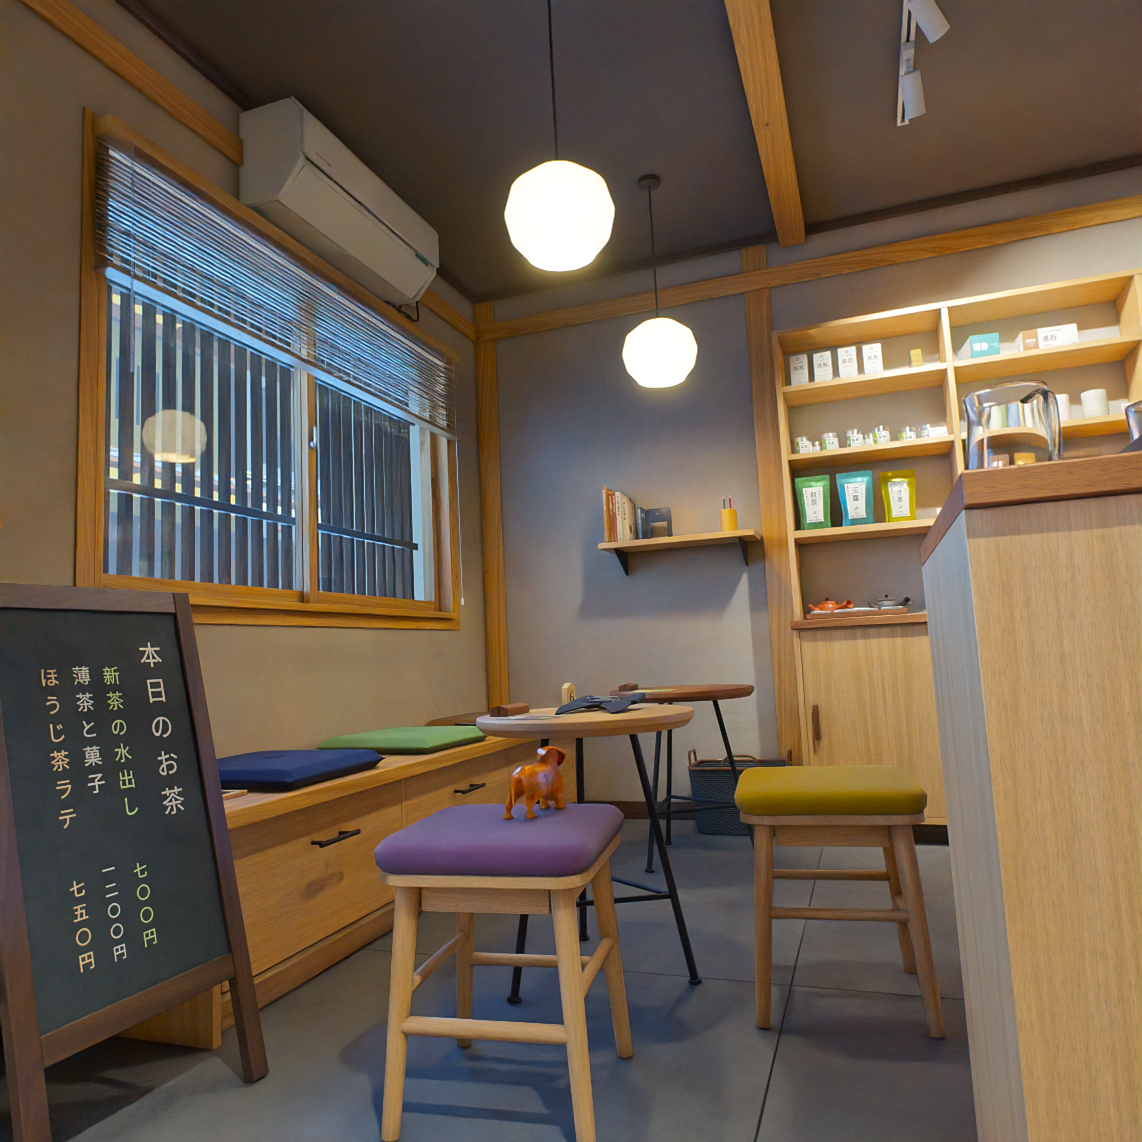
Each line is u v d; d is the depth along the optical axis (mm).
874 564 3156
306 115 2352
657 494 3483
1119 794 569
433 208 3092
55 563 1755
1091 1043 562
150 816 1356
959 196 3159
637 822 3315
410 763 2154
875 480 3182
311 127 2370
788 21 2251
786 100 2577
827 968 1734
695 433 3451
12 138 1744
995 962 671
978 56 2423
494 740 2641
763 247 3416
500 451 3753
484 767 2616
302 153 2339
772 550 3293
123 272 1920
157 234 2031
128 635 1427
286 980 1749
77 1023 1151
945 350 2928
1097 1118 557
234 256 2284
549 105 2546
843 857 2621
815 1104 1225
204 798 1459
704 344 3472
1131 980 558
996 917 637
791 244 3350
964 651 693
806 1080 1294
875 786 1487
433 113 2557
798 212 3105
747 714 3276
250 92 2424
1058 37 2362
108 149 1968
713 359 3453
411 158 2779
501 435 3758
